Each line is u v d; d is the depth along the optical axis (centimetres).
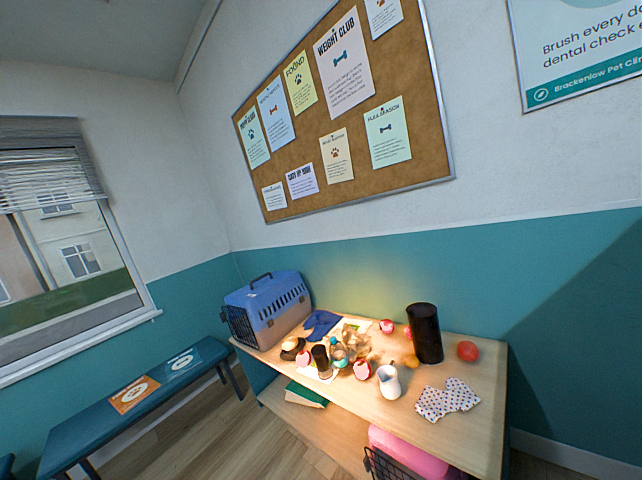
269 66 102.3
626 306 51.4
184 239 171.2
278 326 113.1
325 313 128.8
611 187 47.5
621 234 48.6
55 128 118.5
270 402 130.8
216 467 108.9
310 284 137.2
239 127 130.3
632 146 43.4
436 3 57.1
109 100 141.3
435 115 65.7
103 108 138.8
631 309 50.9
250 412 138.7
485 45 53.9
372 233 95.6
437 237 78.3
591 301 55.9
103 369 130.4
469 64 57.3
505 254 66.3
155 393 115.5
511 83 53.3
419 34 61.2
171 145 168.3
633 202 45.8
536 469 74.1
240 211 164.6
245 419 134.4
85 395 123.1
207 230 184.7
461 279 77.5
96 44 119.2
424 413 56.9
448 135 64.9
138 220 150.2
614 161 46.0
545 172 54.6
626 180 45.6
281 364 95.2
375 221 92.9
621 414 57.6
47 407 111.0
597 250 52.4
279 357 100.4
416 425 55.7
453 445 48.7
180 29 128.0
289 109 101.6
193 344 160.7
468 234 71.4
